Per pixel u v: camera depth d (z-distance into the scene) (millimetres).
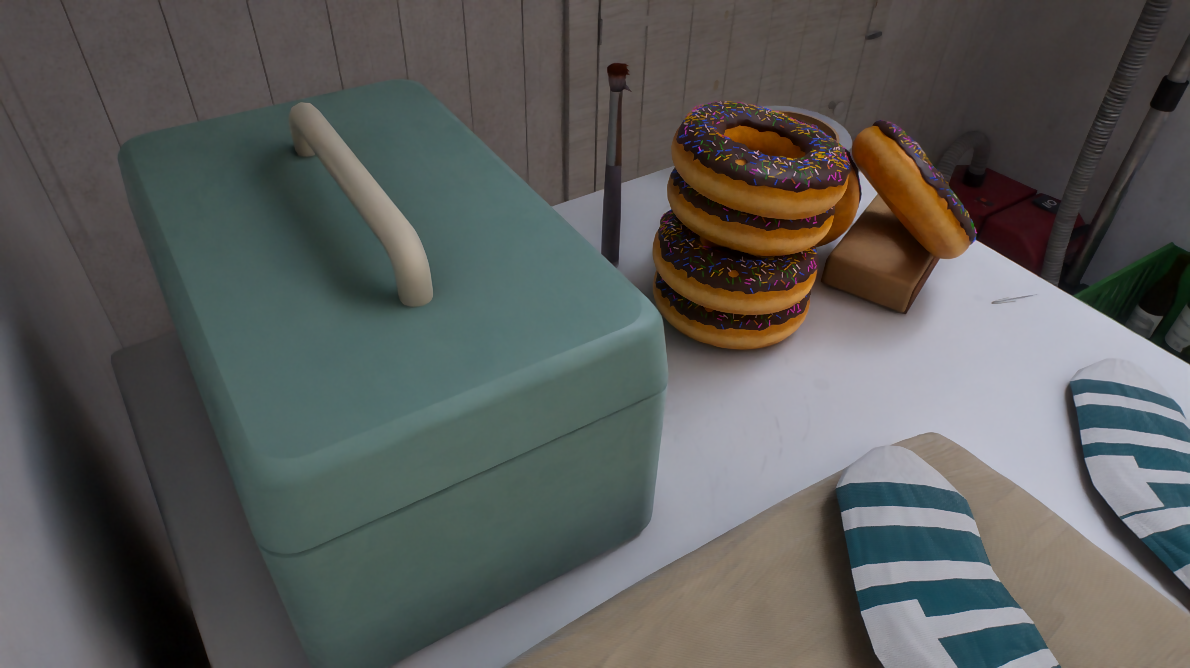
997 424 481
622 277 349
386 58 1123
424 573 329
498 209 384
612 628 346
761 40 1491
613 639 342
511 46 1222
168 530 413
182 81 994
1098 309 1730
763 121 489
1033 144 1955
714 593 362
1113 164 1817
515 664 334
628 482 375
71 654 284
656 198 656
